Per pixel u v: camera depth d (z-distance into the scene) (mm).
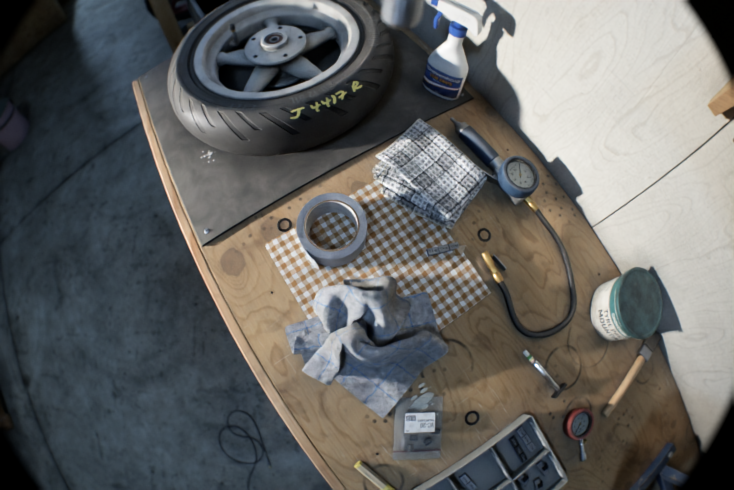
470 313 565
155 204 1574
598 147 507
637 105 387
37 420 1167
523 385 525
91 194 1593
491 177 617
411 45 751
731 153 262
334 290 537
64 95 1867
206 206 612
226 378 1332
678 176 373
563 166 614
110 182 1616
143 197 1586
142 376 1311
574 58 447
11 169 1667
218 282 574
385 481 475
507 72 606
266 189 623
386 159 629
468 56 675
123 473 1142
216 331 1393
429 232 607
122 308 1405
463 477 467
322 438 498
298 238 552
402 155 631
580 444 468
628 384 499
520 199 601
